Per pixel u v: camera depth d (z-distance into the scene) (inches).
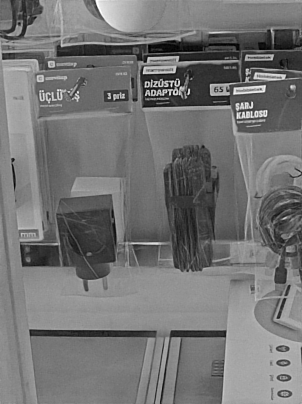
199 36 35.14
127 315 40.79
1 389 16.42
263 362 31.70
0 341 16.05
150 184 38.48
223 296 40.06
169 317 40.65
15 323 17.01
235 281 37.70
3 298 15.86
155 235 39.29
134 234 39.35
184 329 40.81
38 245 38.96
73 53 35.85
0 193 16.09
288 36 34.85
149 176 38.36
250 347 32.70
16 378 16.65
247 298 36.25
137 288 40.27
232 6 35.53
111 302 40.62
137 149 37.98
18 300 16.90
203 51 35.27
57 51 35.87
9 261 16.56
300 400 29.37
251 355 32.18
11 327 16.37
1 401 16.52
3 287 15.87
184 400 34.88
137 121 37.54
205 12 35.70
